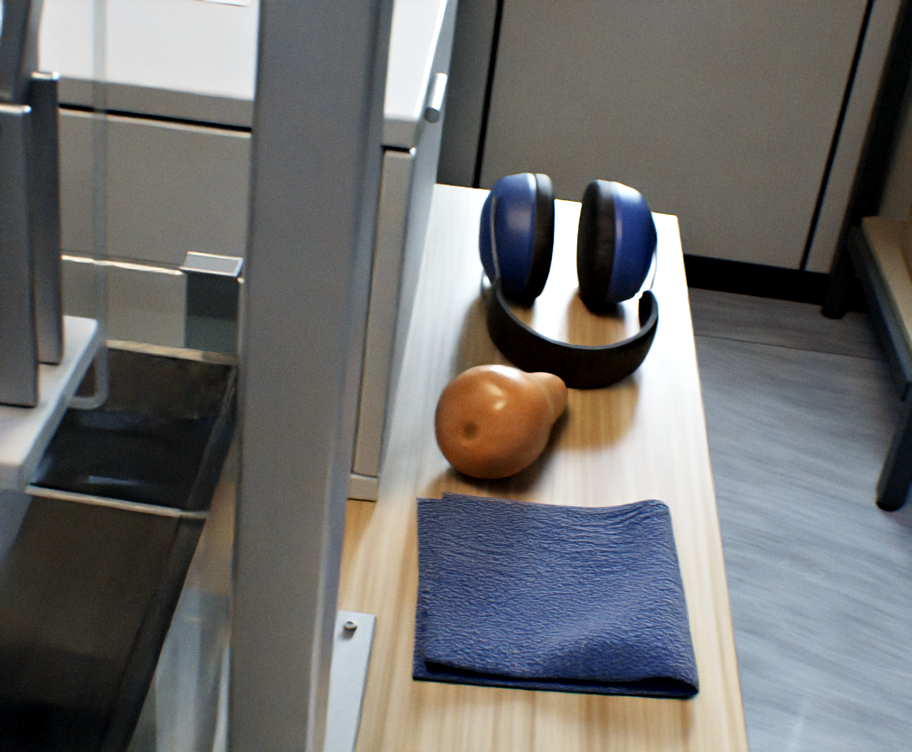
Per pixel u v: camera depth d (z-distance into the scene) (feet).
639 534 2.692
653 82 8.553
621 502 2.843
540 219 3.330
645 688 2.402
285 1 1.243
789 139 8.685
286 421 1.468
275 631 1.616
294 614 1.601
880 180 8.576
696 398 3.199
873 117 8.427
